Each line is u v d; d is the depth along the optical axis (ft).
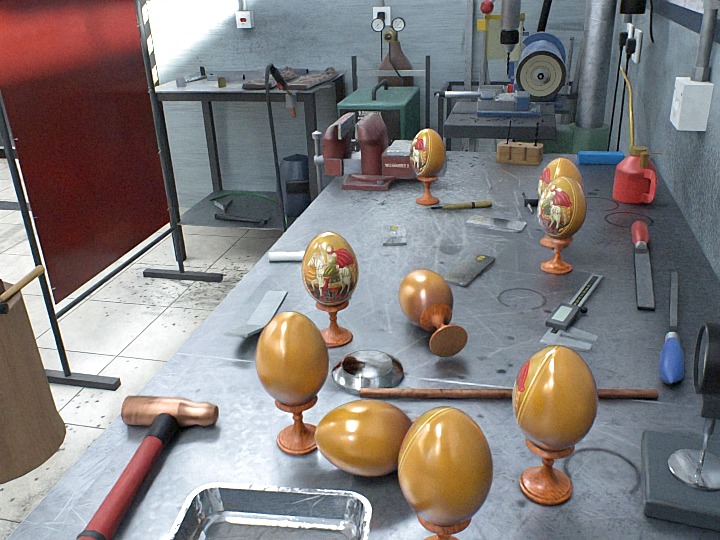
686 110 3.593
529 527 1.832
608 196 4.294
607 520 1.843
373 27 9.593
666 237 3.646
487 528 1.835
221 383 2.527
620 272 3.269
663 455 1.976
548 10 8.410
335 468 2.078
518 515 1.873
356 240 3.774
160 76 11.772
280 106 11.487
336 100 10.930
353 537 1.812
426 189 4.280
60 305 9.719
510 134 5.508
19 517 5.917
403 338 2.778
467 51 10.185
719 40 3.450
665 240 3.605
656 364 2.530
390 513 1.899
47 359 8.362
